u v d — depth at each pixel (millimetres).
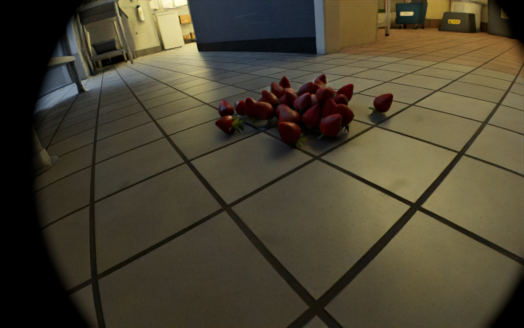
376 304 163
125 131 551
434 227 217
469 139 353
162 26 4875
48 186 358
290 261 204
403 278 178
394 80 698
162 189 318
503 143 332
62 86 2158
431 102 509
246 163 357
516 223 202
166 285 191
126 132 543
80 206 299
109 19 3085
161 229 251
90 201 308
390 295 167
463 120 415
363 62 1003
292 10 1374
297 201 271
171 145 444
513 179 258
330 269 193
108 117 693
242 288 185
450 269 177
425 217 229
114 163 405
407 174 293
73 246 233
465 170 286
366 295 170
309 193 281
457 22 2597
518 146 320
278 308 169
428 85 628
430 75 727
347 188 282
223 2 1947
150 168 374
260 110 454
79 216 280
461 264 179
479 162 297
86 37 3175
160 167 373
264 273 196
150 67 1977
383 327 148
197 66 1493
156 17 4734
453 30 2671
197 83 965
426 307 155
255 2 1612
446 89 587
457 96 534
